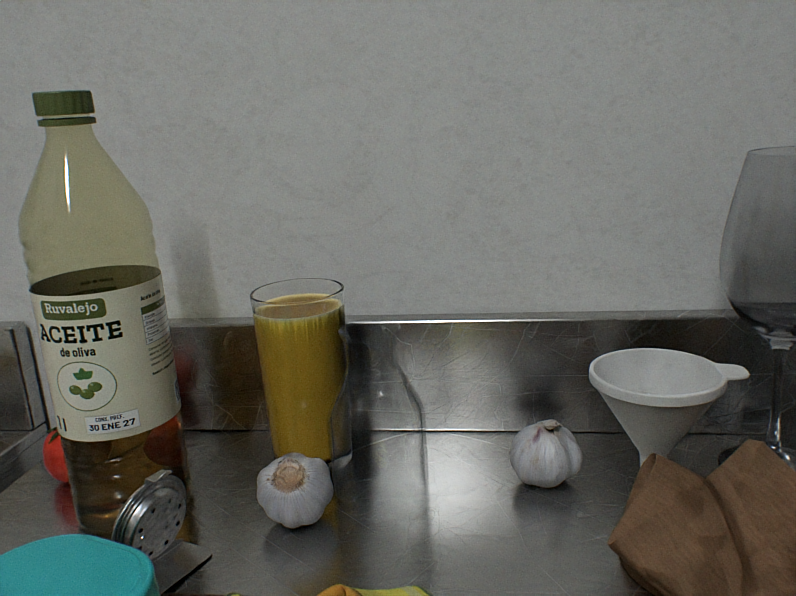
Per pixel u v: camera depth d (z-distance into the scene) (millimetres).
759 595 400
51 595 344
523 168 575
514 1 542
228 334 623
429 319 598
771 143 547
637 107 552
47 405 695
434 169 584
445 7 550
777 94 537
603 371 495
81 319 457
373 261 613
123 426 480
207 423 650
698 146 554
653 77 544
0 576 361
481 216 590
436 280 610
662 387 498
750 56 532
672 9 530
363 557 463
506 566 446
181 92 594
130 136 610
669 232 574
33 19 594
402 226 601
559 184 575
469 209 590
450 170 583
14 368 660
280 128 592
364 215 603
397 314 617
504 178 579
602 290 594
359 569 451
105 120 609
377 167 590
